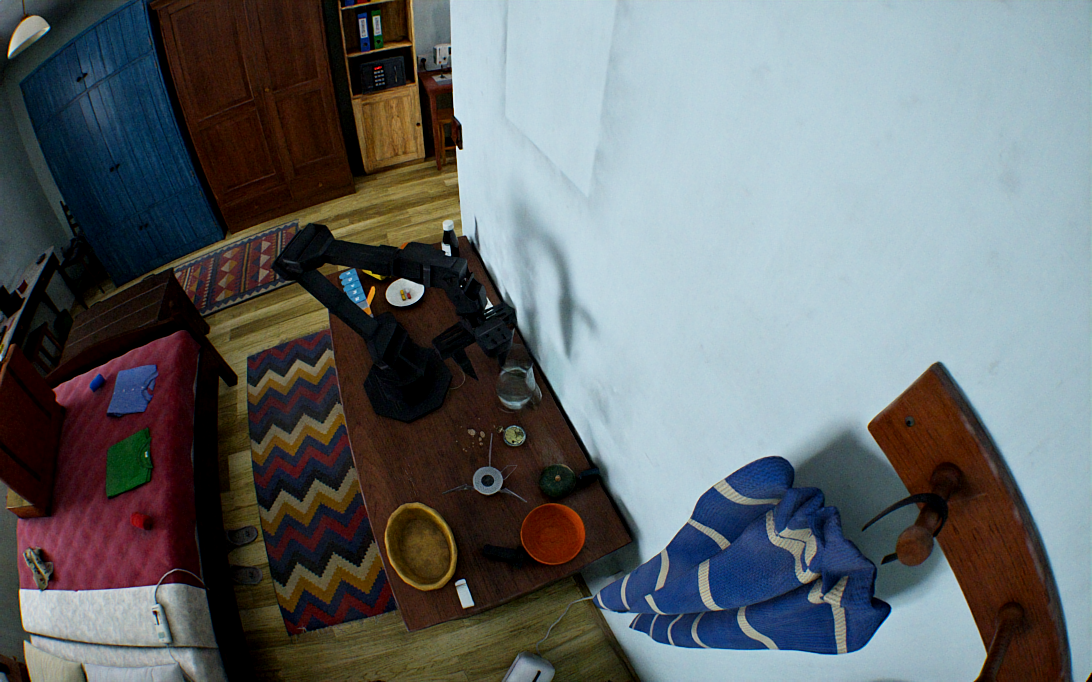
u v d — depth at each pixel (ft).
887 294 0.676
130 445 3.188
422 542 2.285
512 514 2.485
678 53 0.997
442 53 8.578
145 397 3.672
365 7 7.520
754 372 1.160
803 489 0.701
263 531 4.400
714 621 1.169
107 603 1.827
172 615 2.133
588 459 2.875
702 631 1.228
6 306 3.010
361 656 3.564
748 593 0.870
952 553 0.475
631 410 2.030
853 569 0.591
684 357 1.494
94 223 5.672
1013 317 0.384
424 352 2.951
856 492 0.838
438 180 10.190
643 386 1.850
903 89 0.476
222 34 5.141
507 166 2.622
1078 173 0.173
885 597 0.710
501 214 3.056
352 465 5.276
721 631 1.089
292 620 3.673
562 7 1.406
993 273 0.415
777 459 0.775
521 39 1.835
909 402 0.611
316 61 6.792
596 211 1.773
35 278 3.969
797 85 0.708
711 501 0.992
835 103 0.640
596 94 1.454
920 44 0.391
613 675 3.663
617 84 1.314
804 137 0.754
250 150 7.413
